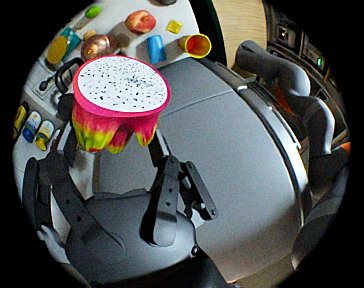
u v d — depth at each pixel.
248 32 0.206
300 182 0.100
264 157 0.154
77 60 0.103
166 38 0.208
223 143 0.192
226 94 0.239
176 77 0.347
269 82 0.844
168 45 0.236
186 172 0.087
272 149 0.152
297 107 0.174
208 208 0.068
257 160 0.157
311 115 0.109
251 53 0.280
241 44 0.287
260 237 0.095
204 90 0.268
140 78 0.069
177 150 0.218
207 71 0.310
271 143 0.157
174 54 0.275
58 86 0.076
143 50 0.229
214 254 0.110
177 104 0.275
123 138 0.075
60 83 0.077
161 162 0.087
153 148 0.097
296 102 0.173
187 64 0.381
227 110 0.218
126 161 0.252
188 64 0.378
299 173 0.108
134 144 0.266
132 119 0.057
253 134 0.178
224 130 0.202
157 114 0.074
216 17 0.168
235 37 0.258
